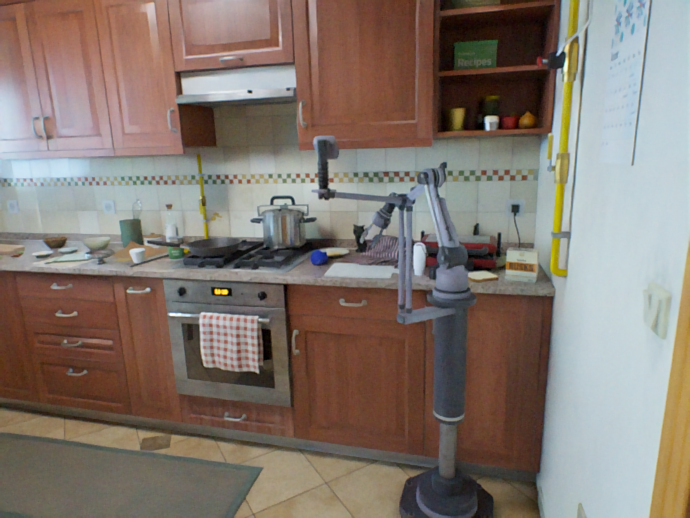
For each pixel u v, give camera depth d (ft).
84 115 7.670
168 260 7.595
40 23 7.513
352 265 6.778
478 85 6.964
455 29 6.812
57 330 7.815
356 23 6.253
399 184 7.642
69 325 7.719
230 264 7.107
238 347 6.572
